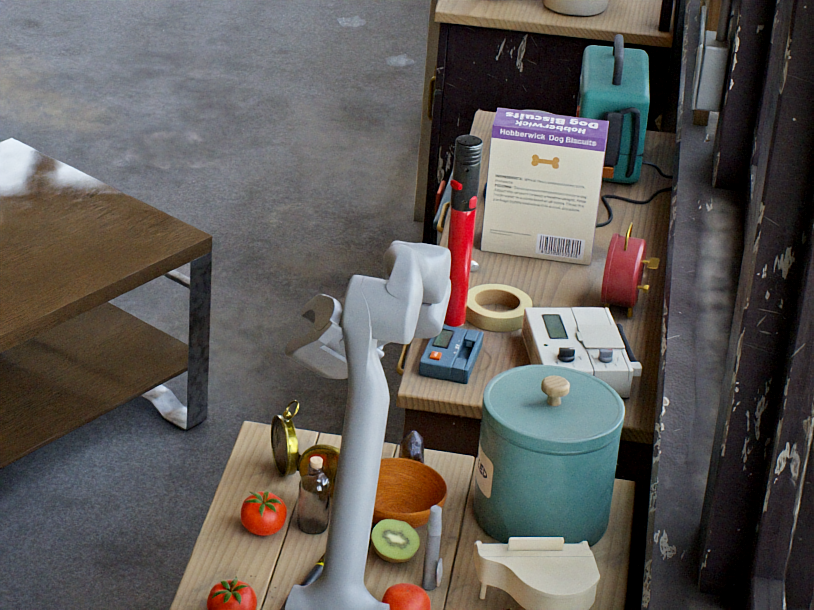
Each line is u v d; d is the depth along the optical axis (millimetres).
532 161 3163
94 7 6286
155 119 5592
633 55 3533
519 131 3147
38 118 5582
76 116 5598
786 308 2198
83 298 3876
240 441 2768
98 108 5647
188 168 5337
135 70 5877
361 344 2212
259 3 6345
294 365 4503
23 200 4212
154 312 4690
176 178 5285
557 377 2558
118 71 5869
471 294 3082
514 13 4180
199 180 5277
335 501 2237
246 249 4961
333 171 5341
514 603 2478
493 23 4164
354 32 6160
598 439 2498
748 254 2245
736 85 3207
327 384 4439
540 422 2522
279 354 4542
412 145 5487
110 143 5456
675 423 2688
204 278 4125
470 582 2511
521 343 3008
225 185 5257
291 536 2585
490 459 2557
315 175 5318
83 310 3888
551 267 3211
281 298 4759
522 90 4226
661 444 2644
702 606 2356
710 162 3371
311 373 4477
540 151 3153
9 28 6126
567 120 3172
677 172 3340
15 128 5523
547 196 3183
